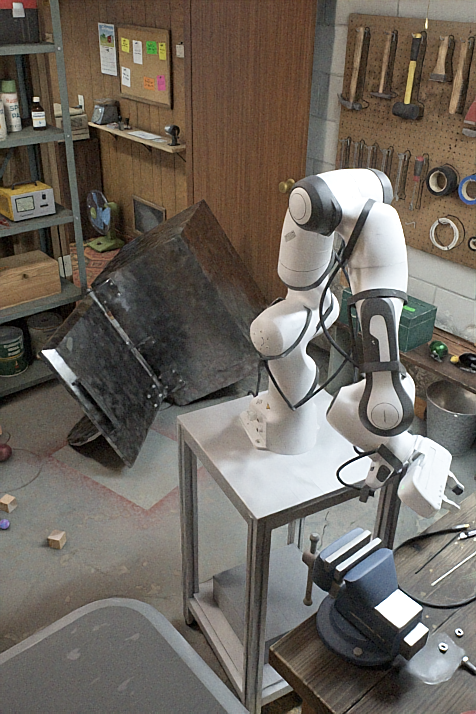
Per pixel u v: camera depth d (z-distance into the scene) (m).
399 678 1.045
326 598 1.159
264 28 3.091
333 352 3.224
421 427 3.119
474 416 2.796
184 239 2.806
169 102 4.086
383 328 1.193
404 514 2.616
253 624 1.614
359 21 2.871
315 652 1.082
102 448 2.934
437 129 2.747
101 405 2.575
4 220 2.891
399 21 2.732
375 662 1.059
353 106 2.960
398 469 1.308
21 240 3.445
